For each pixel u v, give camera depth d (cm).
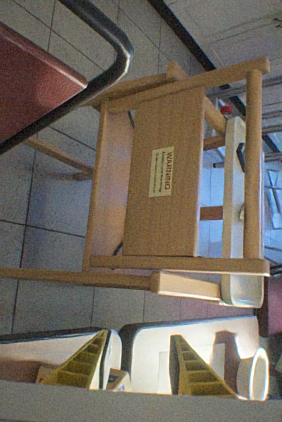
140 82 79.5
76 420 8.0
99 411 8.3
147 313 189.9
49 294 136.8
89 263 75.9
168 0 198.3
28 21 136.5
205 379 14.2
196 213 65.0
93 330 46.7
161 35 220.6
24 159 131.2
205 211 101.8
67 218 146.7
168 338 60.9
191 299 231.8
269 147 409.6
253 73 64.5
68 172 148.8
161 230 68.2
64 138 148.2
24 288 127.8
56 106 45.7
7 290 122.2
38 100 43.9
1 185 122.7
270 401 9.0
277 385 381.8
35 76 40.0
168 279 66.7
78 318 148.5
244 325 91.4
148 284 67.2
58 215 142.8
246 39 225.6
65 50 152.0
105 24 35.0
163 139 73.1
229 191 89.8
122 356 52.9
